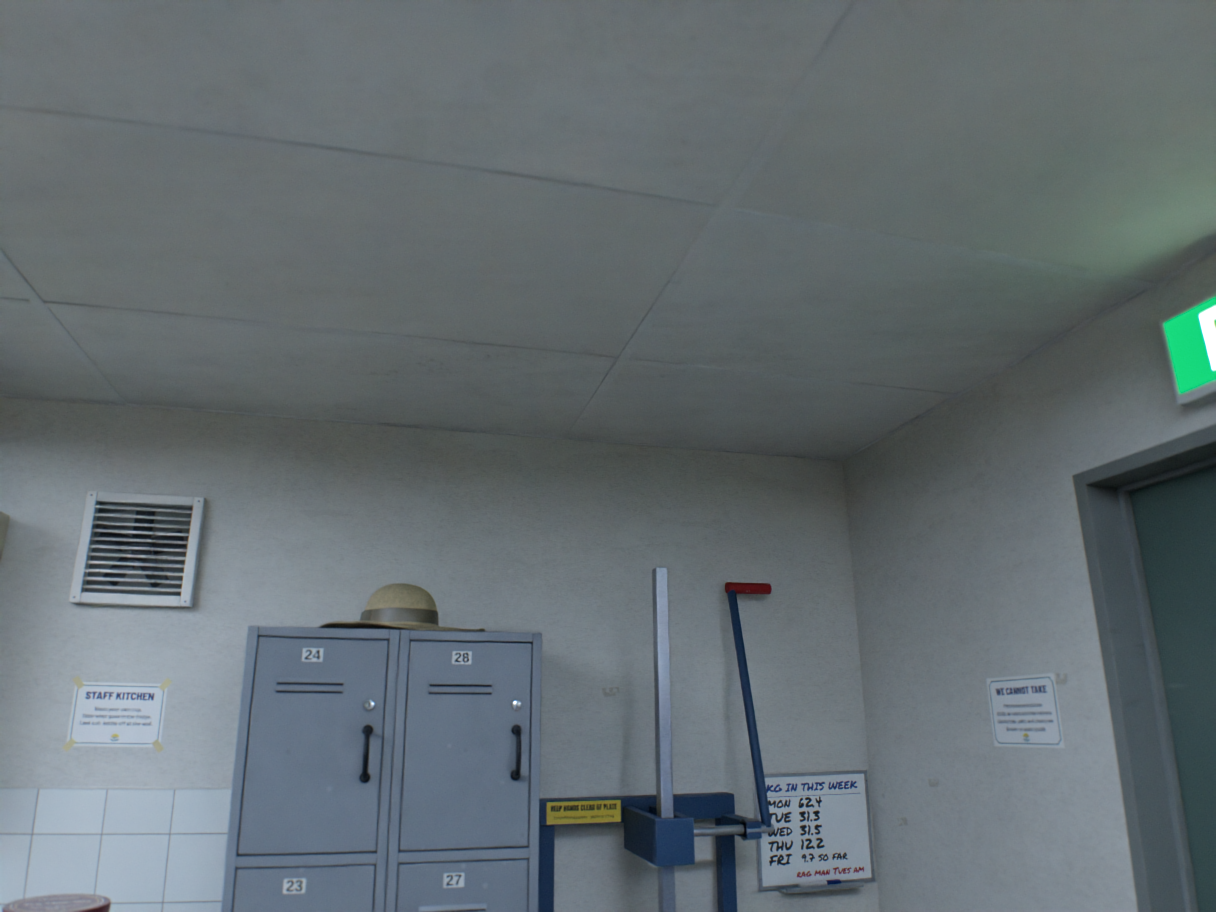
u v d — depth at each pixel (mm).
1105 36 940
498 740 1670
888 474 2354
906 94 1043
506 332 1715
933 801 2044
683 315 1646
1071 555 1677
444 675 1680
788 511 2507
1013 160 1170
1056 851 1645
